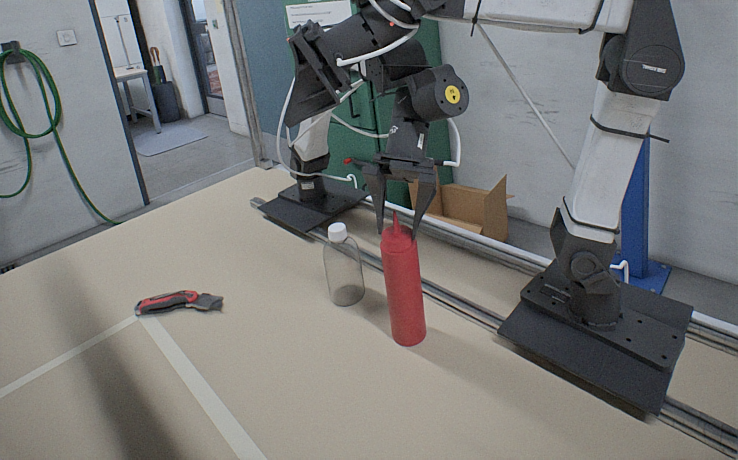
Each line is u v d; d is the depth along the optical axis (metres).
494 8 0.506
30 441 0.559
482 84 2.218
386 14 0.524
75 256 0.986
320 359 0.629
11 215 2.460
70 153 2.641
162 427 0.556
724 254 1.659
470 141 2.362
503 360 0.591
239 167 3.443
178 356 0.666
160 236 1.027
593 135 0.537
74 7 2.605
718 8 1.487
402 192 2.194
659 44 0.466
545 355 0.561
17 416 0.598
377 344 0.643
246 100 1.312
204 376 0.625
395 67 0.609
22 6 2.433
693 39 1.558
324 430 0.527
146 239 1.022
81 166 2.686
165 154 3.970
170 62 5.130
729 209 1.611
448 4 0.509
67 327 0.760
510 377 0.565
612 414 0.504
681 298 1.625
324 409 0.553
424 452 0.488
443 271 0.784
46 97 2.470
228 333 0.700
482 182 2.376
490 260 0.797
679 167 1.691
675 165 1.699
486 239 0.866
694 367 0.547
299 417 0.547
